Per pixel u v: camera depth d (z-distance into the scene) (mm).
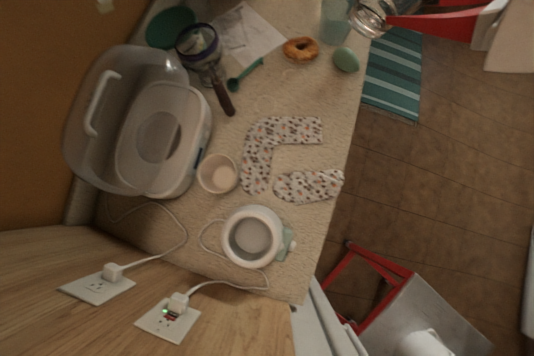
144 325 269
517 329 1397
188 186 566
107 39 462
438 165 1521
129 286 354
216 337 317
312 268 568
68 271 316
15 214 381
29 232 389
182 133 527
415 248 1463
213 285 526
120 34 494
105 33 451
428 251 1459
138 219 578
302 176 583
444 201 1495
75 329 222
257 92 612
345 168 1516
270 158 590
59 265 322
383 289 1435
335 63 596
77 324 229
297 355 360
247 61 622
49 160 413
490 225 1475
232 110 576
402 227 1478
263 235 528
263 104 609
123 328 251
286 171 592
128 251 517
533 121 1564
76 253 381
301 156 595
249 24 636
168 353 241
